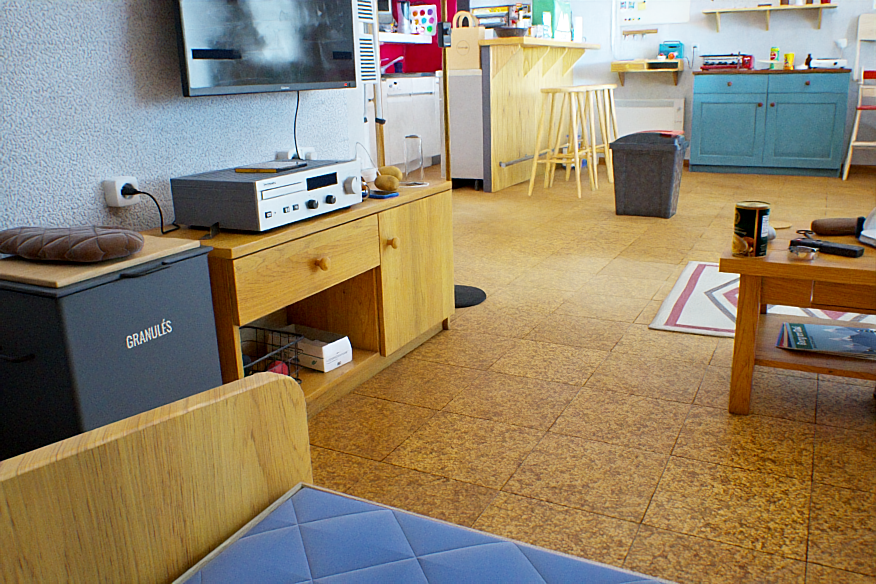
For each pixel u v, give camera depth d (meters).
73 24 1.607
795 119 5.851
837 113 5.700
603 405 1.966
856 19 5.812
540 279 3.188
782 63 5.834
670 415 1.896
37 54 1.540
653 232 4.039
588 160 5.437
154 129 1.839
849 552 1.326
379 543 0.669
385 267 2.132
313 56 2.155
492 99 5.379
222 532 0.705
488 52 5.292
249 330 2.163
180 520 0.654
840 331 1.984
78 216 1.672
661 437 1.784
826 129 5.766
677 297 2.856
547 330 2.555
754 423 1.834
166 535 0.641
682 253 3.560
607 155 5.800
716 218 4.369
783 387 2.034
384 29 6.609
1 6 1.459
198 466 0.668
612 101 6.059
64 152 1.623
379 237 2.087
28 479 0.517
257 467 0.743
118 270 1.357
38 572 0.530
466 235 4.109
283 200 1.729
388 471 1.671
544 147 6.464
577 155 5.165
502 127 5.599
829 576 1.266
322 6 2.167
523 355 2.335
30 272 1.305
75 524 0.556
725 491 1.542
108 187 1.718
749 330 1.816
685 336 2.455
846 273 1.641
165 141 1.874
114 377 1.355
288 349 1.899
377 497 1.568
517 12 6.990
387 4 6.595
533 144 6.216
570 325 2.598
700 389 2.042
